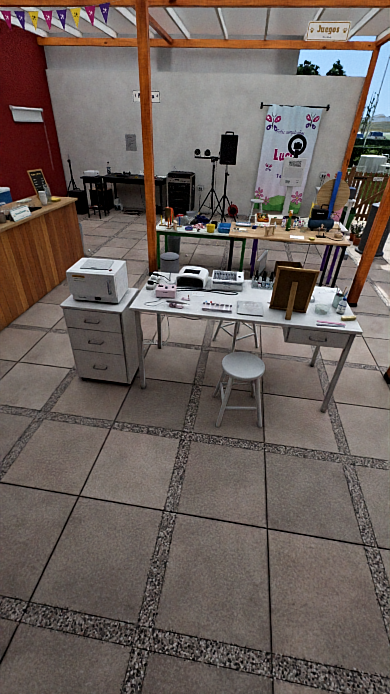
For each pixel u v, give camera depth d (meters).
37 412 2.315
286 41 5.711
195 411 2.376
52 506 1.757
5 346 2.966
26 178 6.397
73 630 1.334
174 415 2.334
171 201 7.081
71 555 1.563
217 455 2.064
